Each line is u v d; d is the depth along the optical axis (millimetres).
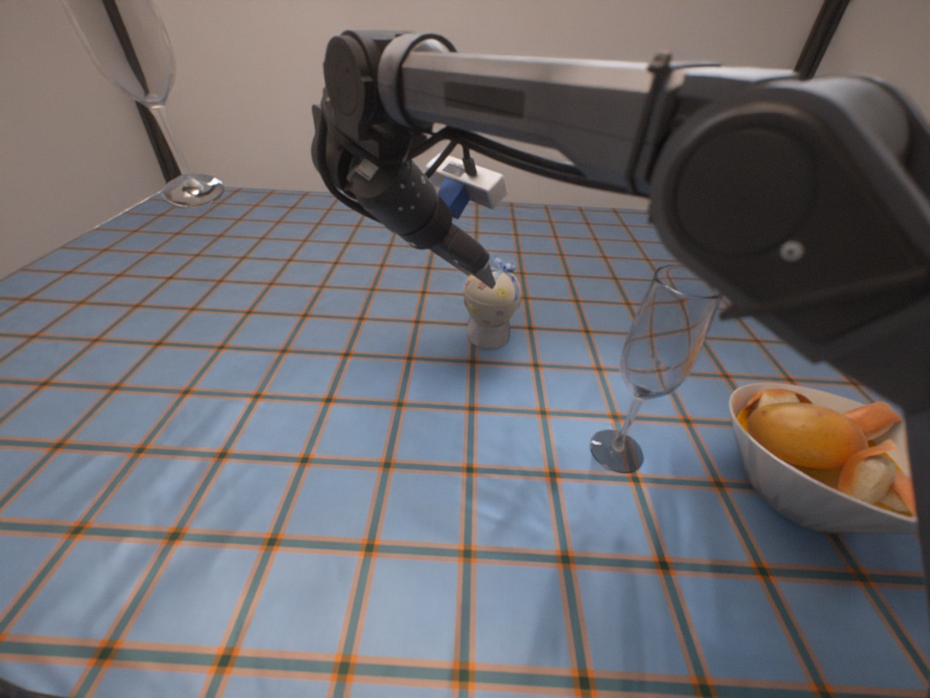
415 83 257
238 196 1028
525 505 409
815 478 395
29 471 416
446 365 566
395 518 393
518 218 989
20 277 697
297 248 821
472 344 605
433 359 575
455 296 705
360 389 524
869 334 125
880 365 131
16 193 705
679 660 314
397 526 387
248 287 701
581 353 599
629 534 390
